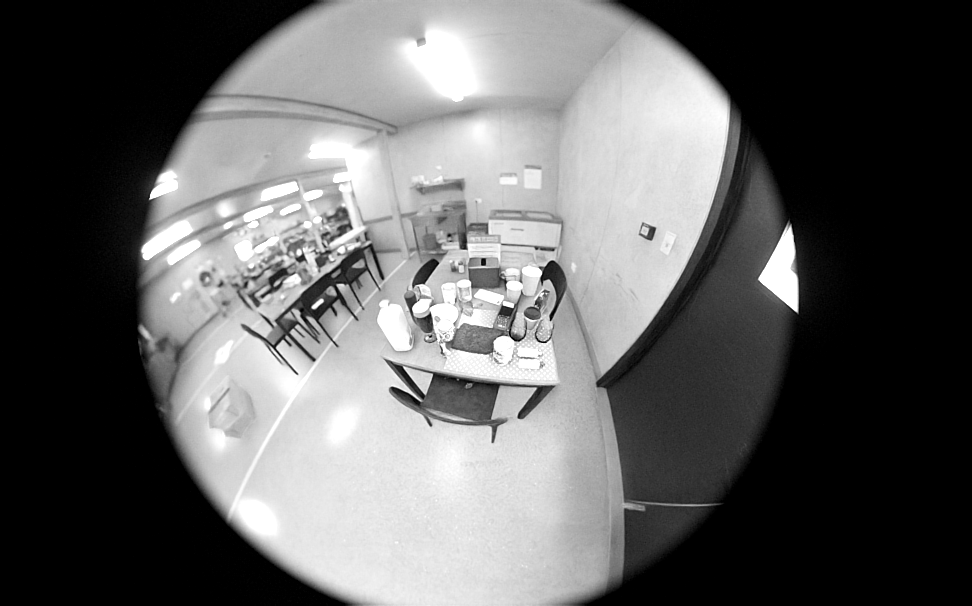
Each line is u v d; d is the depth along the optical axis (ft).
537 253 8.094
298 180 7.868
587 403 3.205
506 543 1.102
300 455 2.079
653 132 1.185
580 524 1.084
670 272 1.630
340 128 4.613
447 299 3.076
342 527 1.042
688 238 1.197
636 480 1.171
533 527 1.287
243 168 2.756
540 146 6.351
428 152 7.601
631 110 1.386
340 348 5.224
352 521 1.224
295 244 16.226
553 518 1.348
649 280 2.159
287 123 2.352
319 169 9.118
